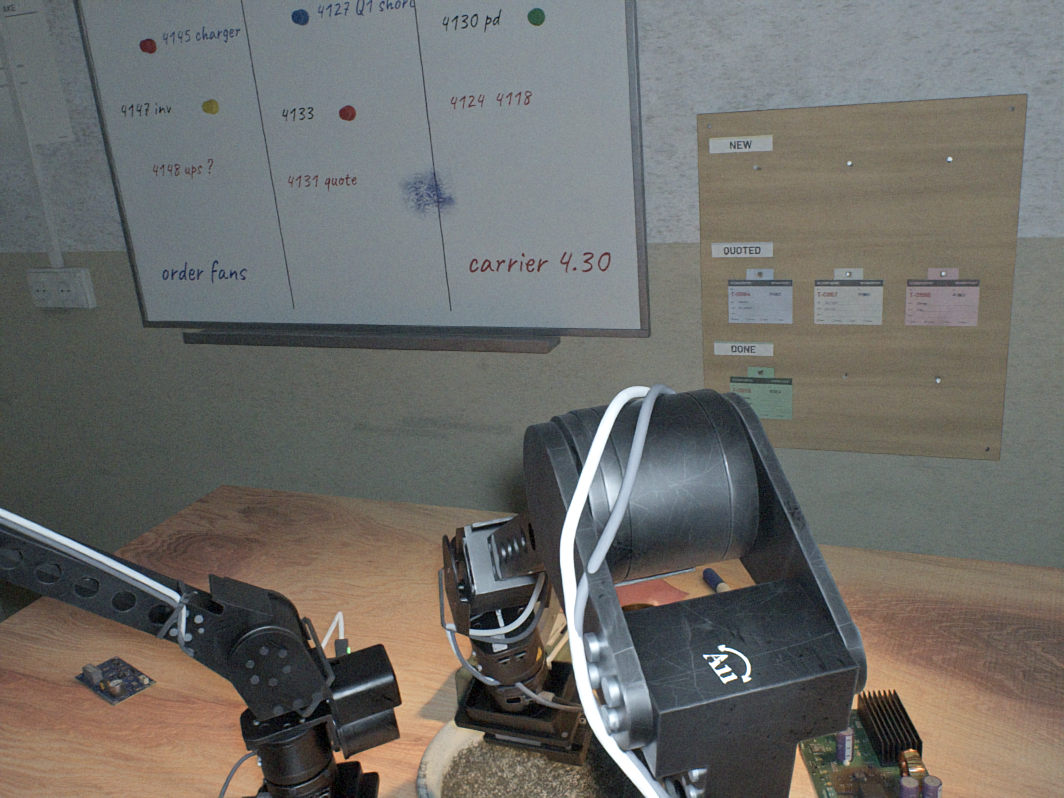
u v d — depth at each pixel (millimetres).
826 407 1671
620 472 350
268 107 1863
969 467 1637
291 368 2066
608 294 1745
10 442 2450
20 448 2444
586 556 331
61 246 2180
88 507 2428
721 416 367
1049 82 1417
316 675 755
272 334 1945
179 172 1984
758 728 315
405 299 1895
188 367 2165
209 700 1255
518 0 1630
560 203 1721
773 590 344
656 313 1742
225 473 2230
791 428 1705
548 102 1669
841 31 1490
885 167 1514
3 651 1409
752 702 308
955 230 1509
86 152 2070
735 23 1539
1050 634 1243
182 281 2072
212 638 734
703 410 369
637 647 322
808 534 343
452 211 1799
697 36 1565
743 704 307
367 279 1911
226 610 732
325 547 1641
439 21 1690
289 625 754
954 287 1529
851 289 1584
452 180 1779
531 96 1676
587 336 1782
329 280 1942
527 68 1663
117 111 1988
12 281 2267
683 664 315
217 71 1876
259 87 1855
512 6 1637
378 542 1643
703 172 1614
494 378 1901
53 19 1988
